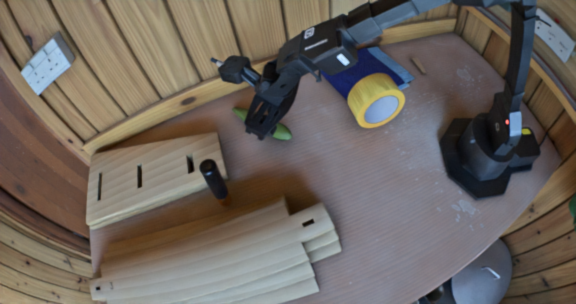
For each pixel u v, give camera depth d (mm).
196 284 349
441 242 382
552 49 325
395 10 233
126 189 478
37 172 812
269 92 382
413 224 410
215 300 346
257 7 488
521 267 625
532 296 520
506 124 319
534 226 561
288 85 364
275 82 360
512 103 287
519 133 299
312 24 574
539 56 392
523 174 414
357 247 404
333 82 601
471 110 529
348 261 392
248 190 485
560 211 425
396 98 468
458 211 406
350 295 359
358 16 264
